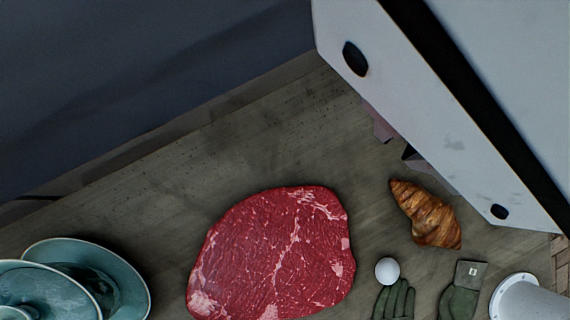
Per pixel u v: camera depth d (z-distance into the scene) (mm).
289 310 364
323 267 351
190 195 289
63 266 245
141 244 296
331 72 279
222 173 289
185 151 272
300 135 295
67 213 266
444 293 437
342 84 286
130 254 297
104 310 263
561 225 58
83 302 245
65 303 235
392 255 391
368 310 420
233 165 289
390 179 337
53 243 261
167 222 294
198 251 315
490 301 486
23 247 268
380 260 367
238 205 294
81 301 243
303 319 394
